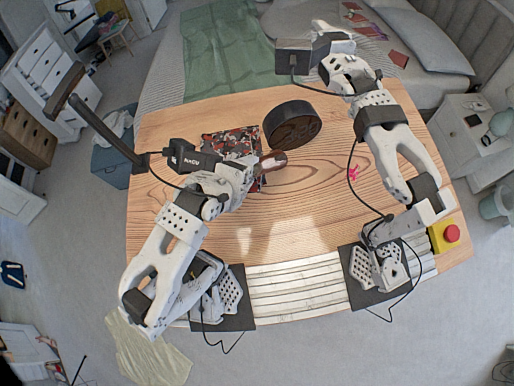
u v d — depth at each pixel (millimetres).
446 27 1182
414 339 935
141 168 491
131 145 1024
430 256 393
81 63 240
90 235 1107
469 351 828
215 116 584
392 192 214
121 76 1879
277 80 900
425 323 979
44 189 1203
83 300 859
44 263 881
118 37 2053
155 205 462
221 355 880
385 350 916
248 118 582
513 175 1119
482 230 1243
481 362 755
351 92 245
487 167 1211
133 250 406
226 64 953
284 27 1076
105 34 1652
